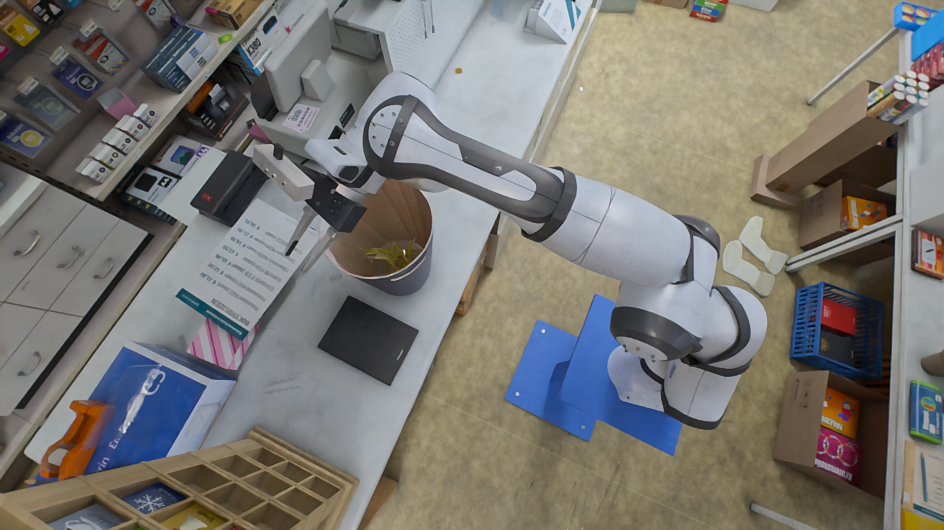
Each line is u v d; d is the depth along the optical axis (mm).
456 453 1737
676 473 1692
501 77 1195
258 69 2194
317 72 964
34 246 1416
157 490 505
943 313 1303
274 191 1061
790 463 1634
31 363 1593
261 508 568
